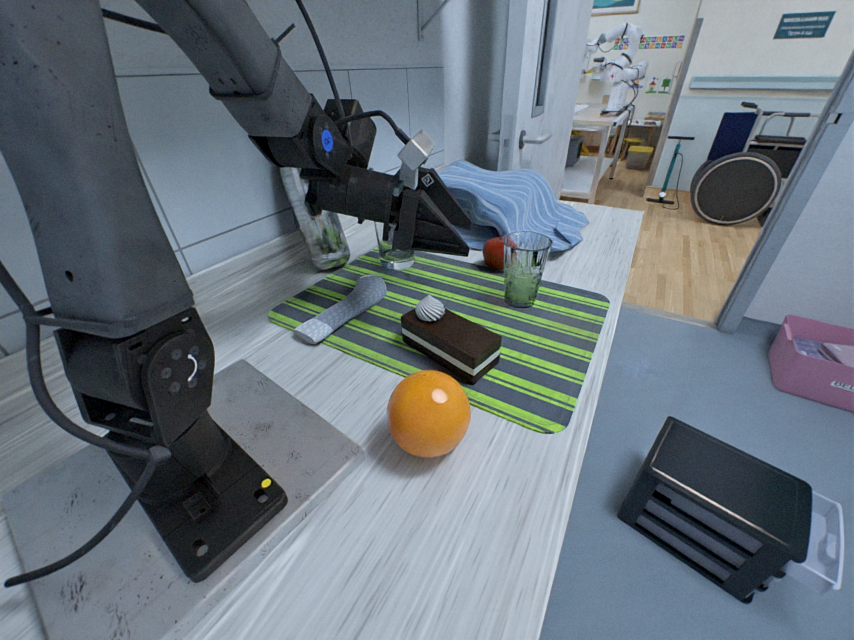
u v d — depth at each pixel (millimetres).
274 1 526
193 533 264
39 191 198
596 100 5696
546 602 248
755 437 1403
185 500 284
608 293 579
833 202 1497
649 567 1048
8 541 285
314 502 299
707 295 2258
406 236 423
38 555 262
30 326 218
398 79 802
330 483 308
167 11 246
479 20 1046
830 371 1449
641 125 5074
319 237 609
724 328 1934
